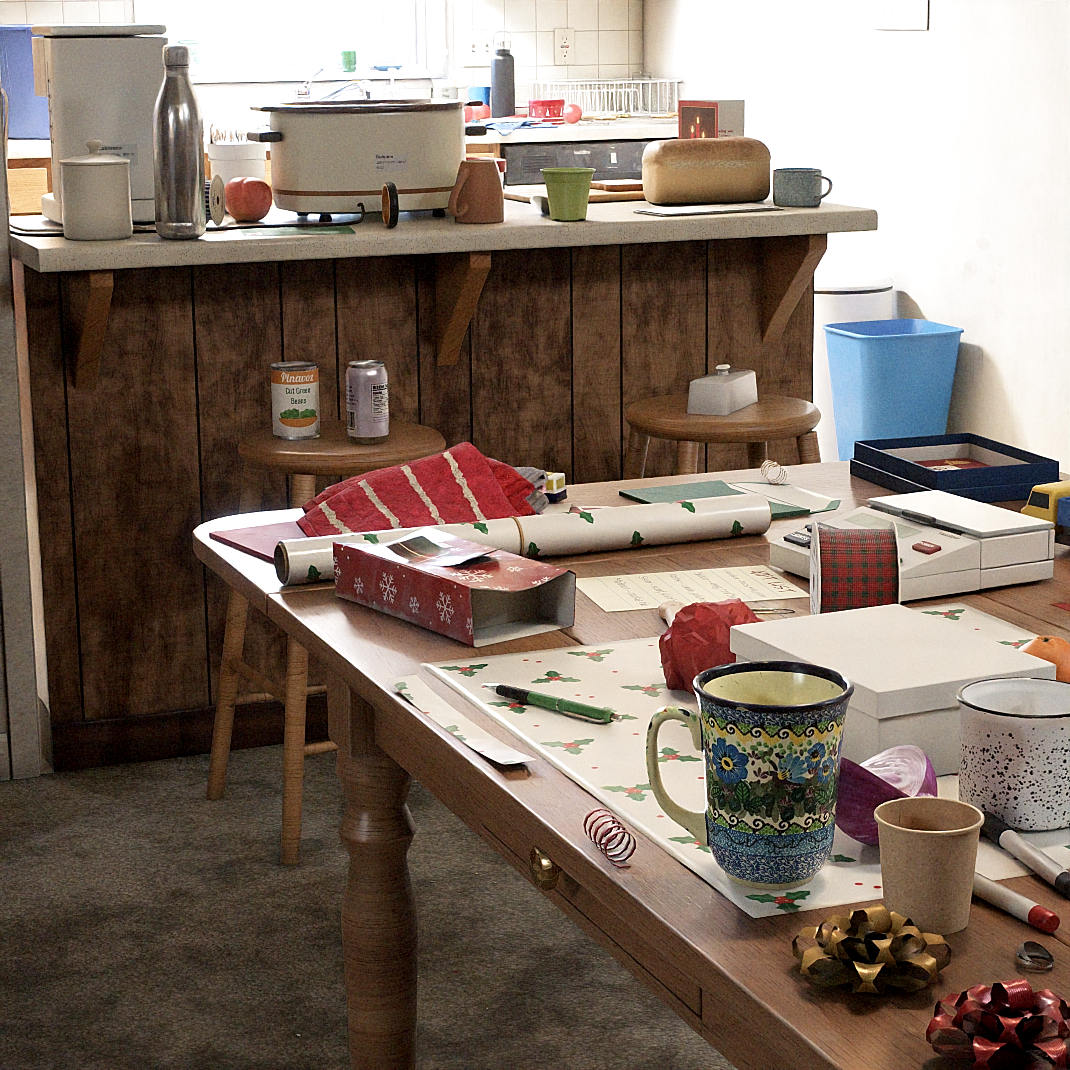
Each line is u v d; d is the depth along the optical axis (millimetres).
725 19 7314
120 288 4013
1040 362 5884
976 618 2056
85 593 4094
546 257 4281
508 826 1806
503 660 1941
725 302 4429
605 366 4366
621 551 2324
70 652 4104
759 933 1367
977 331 6139
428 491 2370
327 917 3453
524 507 2410
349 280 4156
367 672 1911
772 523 2442
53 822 3869
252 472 3815
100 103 4041
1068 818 1527
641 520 2317
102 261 3779
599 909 1648
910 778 1481
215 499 4145
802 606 2104
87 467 4052
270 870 3641
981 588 2140
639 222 4107
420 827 3826
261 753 4213
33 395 3995
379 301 4183
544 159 7167
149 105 4072
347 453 3624
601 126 7256
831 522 2254
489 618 2043
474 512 2364
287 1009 3140
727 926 1378
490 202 4078
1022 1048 1175
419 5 7644
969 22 6046
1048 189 5786
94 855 3716
